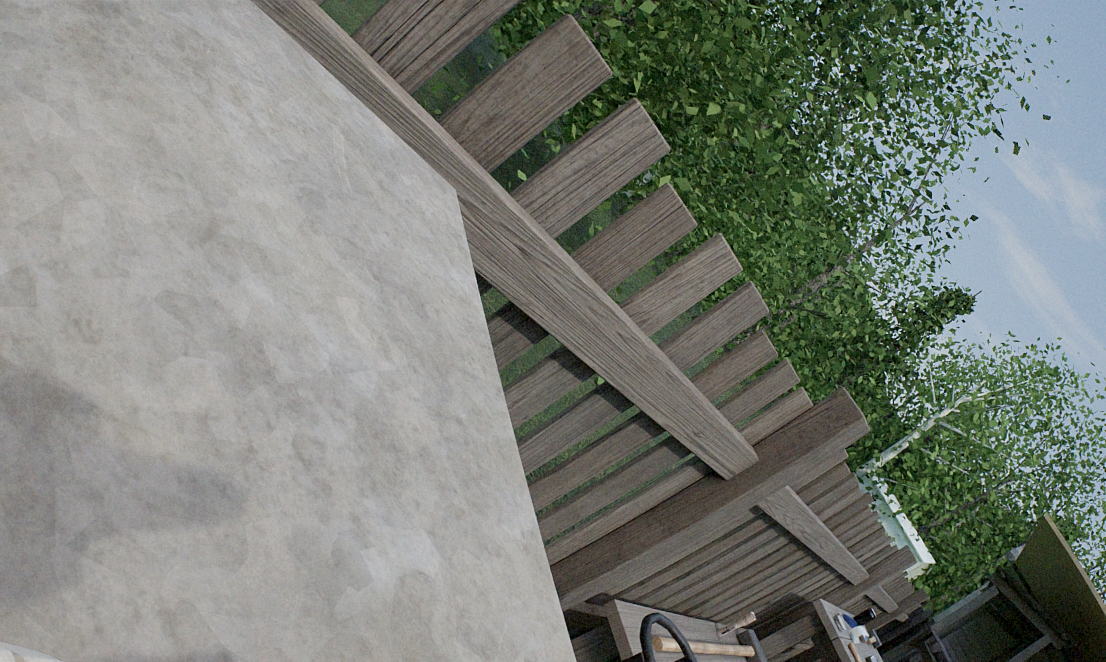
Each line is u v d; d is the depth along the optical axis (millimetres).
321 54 450
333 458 196
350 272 281
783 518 1486
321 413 204
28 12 150
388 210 366
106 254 150
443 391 293
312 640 142
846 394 1145
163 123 207
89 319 134
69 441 111
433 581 201
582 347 796
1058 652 5120
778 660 3710
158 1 246
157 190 186
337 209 306
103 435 121
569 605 1341
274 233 241
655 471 1169
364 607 166
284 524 160
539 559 272
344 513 184
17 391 103
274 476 167
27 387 106
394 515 206
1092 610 3566
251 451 165
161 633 106
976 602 4295
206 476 145
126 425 129
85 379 124
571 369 881
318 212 286
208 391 162
